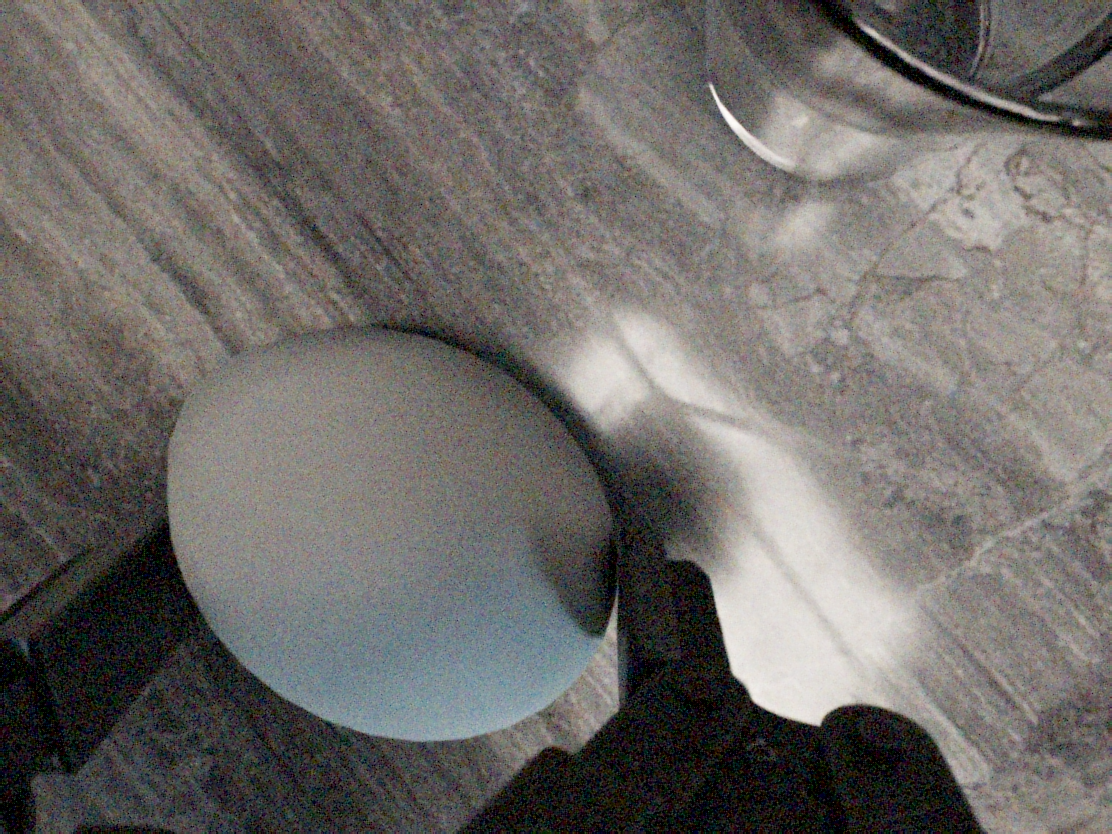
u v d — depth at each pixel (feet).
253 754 0.578
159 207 0.556
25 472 0.579
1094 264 0.502
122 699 0.392
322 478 0.349
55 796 0.594
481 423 0.378
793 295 0.520
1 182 0.565
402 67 0.534
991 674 0.525
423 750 0.566
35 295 0.569
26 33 0.556
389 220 0.542
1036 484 0.515
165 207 0.556
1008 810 0.531
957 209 0.508
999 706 0.526
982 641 0.525
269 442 0.359
